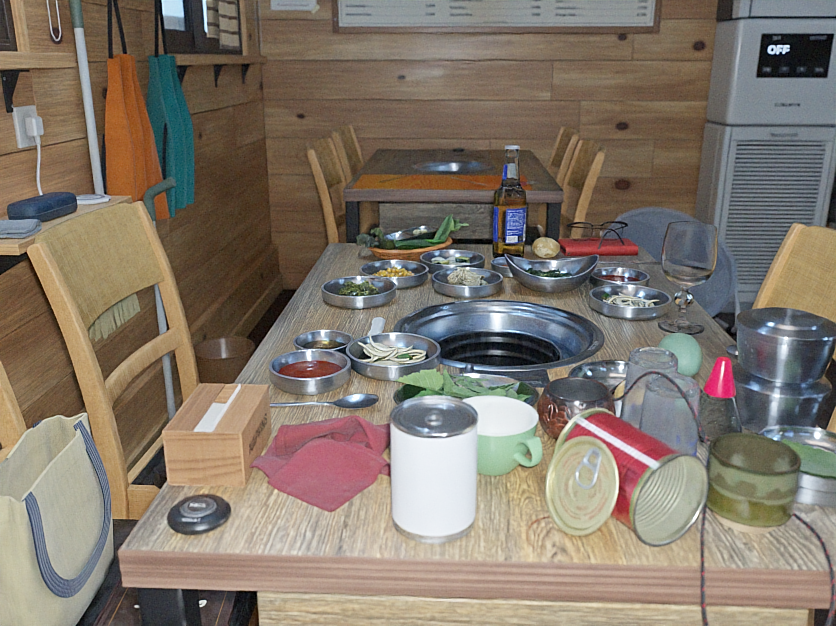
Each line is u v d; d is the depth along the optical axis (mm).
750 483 691
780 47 3233
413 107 3684
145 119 2101
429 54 3606
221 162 3062
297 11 3574
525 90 3636
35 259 1307
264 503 765
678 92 3606
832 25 3199
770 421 882
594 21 3514
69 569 1005
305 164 3793
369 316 1318
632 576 675
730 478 702
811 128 3329
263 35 3614
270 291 3718
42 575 933
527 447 800
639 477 673
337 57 3629
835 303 1316
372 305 1355
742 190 3426
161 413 2377
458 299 1411
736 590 674
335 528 724
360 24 3565
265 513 748
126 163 1966
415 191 2582
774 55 3244
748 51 3245
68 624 1002
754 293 3568
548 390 879
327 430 838
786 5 3185
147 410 2267
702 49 3543
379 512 750
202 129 2825
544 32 3528
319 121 3725
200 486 795
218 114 3013
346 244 1826
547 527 726
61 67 1674
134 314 2247
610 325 1274
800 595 673
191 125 2396
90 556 1063
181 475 793
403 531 712
